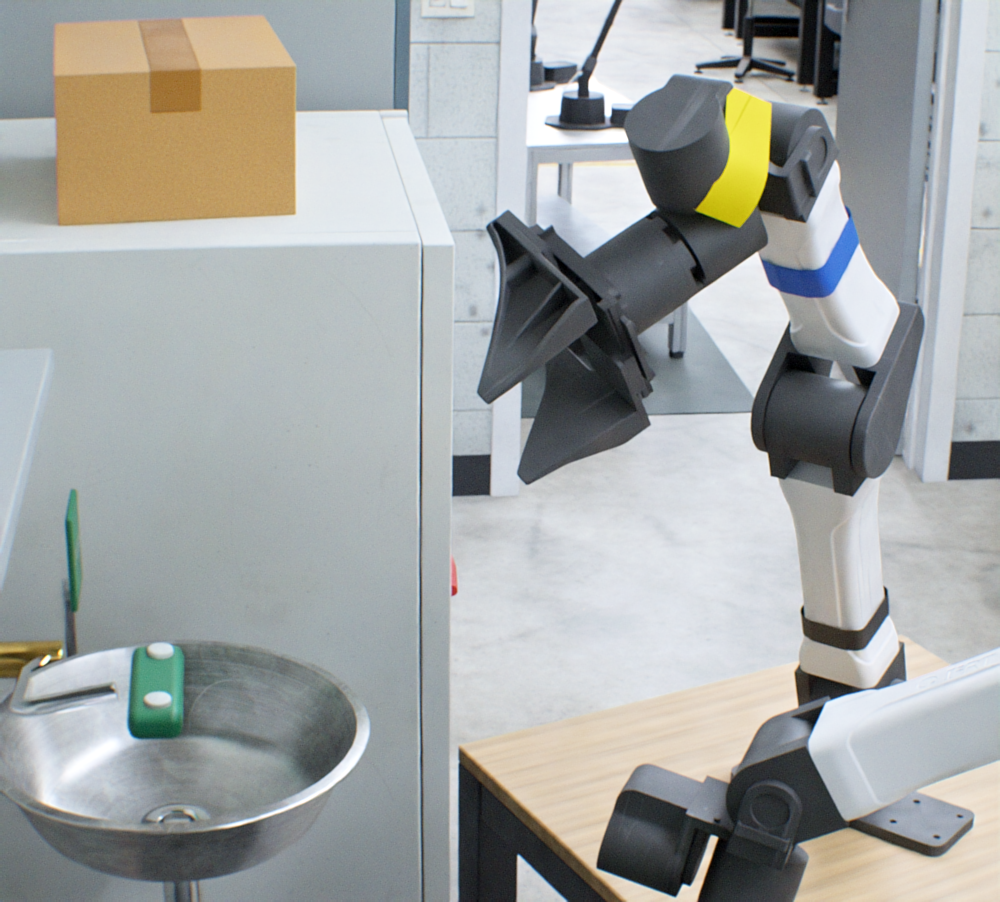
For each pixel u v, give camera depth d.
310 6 2.316
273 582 1.889
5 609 1.850
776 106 1.260
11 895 1.957
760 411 1.449
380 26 2.339
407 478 1.877
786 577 4.349
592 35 10.818
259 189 1.856
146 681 1.547
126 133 1.804
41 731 1.623
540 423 1.232
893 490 4.840
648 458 4.975
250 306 1.793
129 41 1.936
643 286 1.207
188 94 1.807
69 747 1.645
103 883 1.970
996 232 4.713
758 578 4.339
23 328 1.762
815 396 1.434
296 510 1.869
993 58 4.562
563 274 1.221
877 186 5.157
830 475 1.466
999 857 1.596
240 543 1.870
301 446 1.848
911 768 1.164
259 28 2.016
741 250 1.230
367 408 1.847
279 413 1.833
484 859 1.746
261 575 1.885
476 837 1.738
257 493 1.856
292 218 1.862
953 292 4.733
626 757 1.732
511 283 1.189
